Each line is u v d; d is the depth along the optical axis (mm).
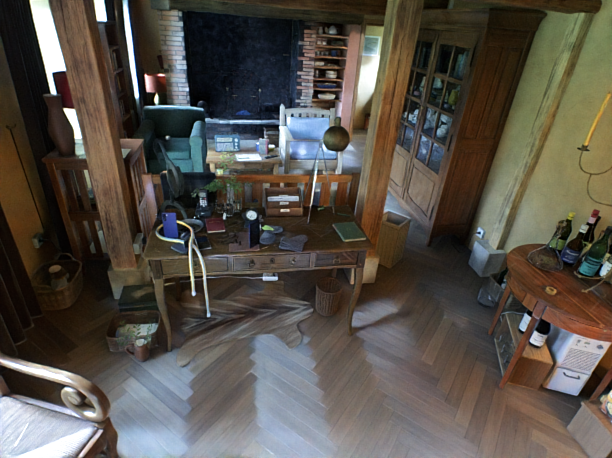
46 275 2836
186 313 2712
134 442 1897
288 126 5194
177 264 2093
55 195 2853
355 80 6401
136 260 2739
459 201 3587
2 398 1595
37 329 2499
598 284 2029
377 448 1957
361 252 2288
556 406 2258
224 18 6272
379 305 2957
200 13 6176
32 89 2533
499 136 3297
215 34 6368
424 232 4070
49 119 2440
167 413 2045
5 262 2217
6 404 1569
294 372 2341
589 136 1764
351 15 5865
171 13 5446
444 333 2735
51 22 3330
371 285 3177
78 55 2013
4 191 2490
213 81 6739
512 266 2208
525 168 2962
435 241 3914
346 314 2840
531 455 1982
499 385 2346
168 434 1945
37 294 2548
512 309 3029
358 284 2409
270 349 2489
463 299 3098
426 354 2547
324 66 6256
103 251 3038
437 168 3751
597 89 2429
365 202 2818
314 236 2313
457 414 2164
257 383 2252
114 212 2496
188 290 2941
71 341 2431
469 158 3364
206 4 5448
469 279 3356
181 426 1987
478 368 2472
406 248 3749
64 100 2512
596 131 2445
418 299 3059
